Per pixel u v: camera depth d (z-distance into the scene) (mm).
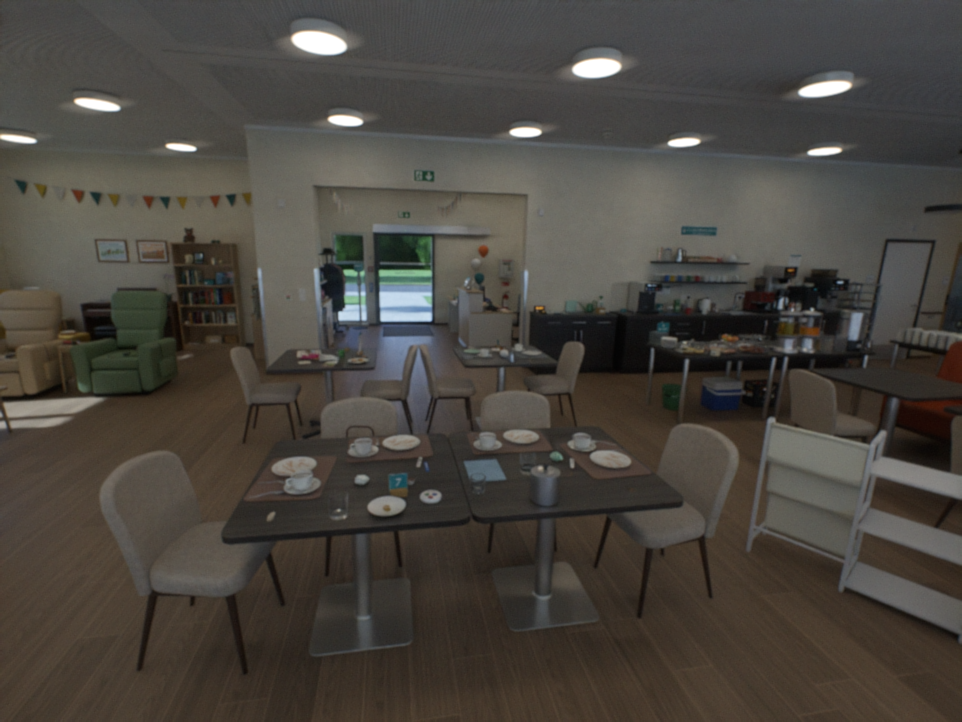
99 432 4574
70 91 4919
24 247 7914
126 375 5603
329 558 2589
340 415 2865
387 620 2277
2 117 5951
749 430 4934
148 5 3159
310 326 6789
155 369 5737
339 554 2787
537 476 1884
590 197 7063
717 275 7713
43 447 4208
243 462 3979
